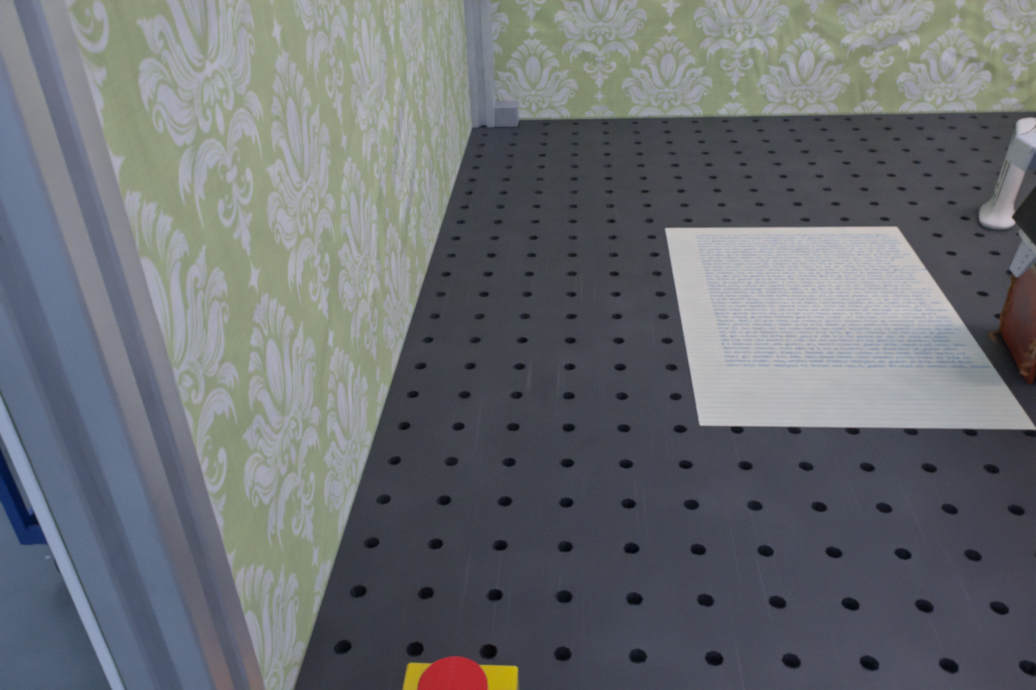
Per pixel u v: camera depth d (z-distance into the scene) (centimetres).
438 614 64.3
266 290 54.1
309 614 62.8
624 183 130.8
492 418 83.8
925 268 105.3
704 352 91.9
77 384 28.9
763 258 109.0
